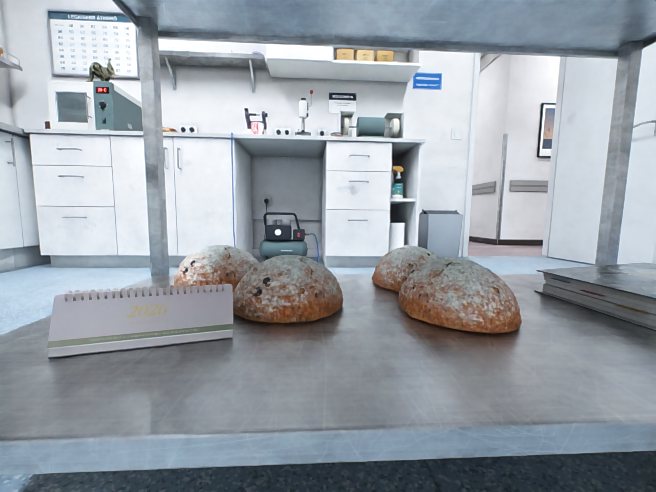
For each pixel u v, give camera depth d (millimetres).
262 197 2508
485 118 4295
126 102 2132
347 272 1937
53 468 223
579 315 517
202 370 321
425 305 469
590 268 663
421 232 2510
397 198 2076
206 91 2465
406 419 247
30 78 2380
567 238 2583
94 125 1988
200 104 2474
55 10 2317
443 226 2382
